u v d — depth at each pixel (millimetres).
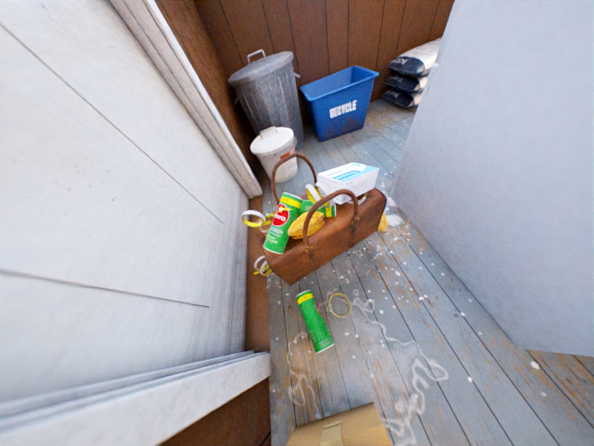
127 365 256
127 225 313
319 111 1091
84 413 151
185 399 239
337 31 1093
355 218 487
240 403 361
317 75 1260
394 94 1275
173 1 648
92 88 325
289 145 946
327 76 1244
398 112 1242
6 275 181
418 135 512
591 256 254
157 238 364
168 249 383
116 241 288
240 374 368
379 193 522
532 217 307
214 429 284
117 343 252
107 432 160
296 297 582
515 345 411
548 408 347
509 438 339
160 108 499
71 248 233
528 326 368
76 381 205
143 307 301
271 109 1013
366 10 1041
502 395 373
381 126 1190
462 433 358
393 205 757
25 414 146
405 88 1126
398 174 671
